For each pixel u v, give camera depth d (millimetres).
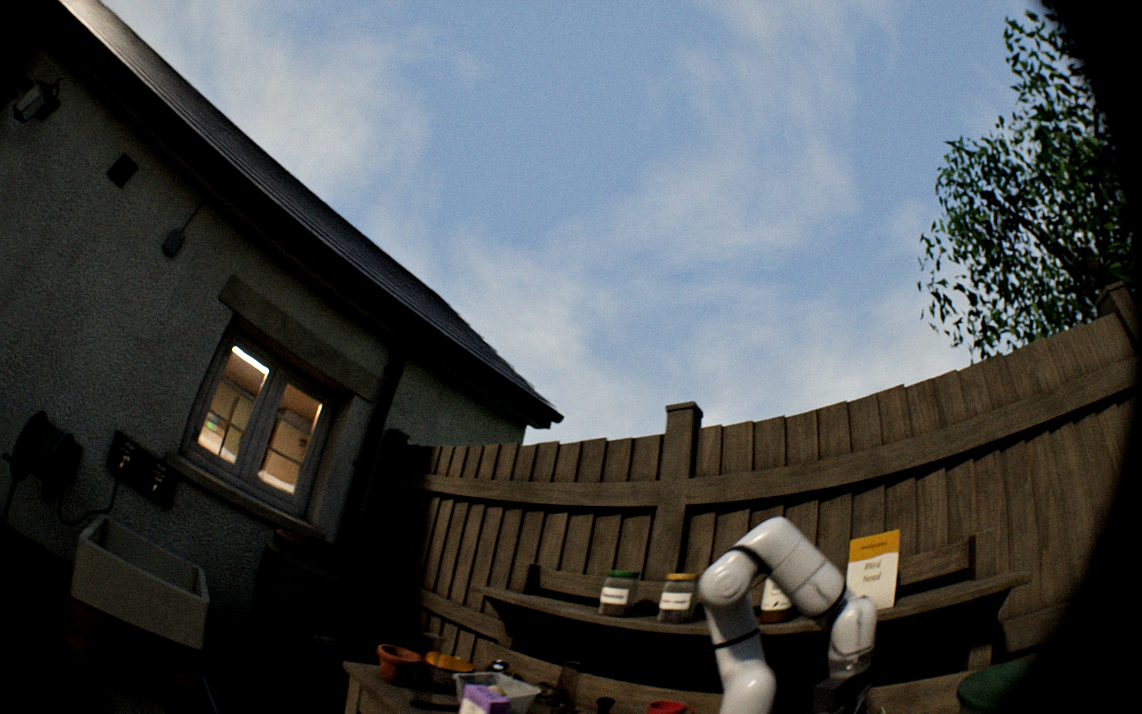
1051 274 1277
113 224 944
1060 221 1019
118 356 954
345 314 2140
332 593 1131
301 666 865
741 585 406
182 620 615
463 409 2697
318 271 1893
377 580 1617
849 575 498
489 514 1462
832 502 753
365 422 2099
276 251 1810
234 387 1665
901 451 656
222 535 1208
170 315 1246
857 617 291
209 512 1195
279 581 1036
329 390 2164
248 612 1132
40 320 556
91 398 781
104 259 905
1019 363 450
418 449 1978
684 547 962
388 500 1907
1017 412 405
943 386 646
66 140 592
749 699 285
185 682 473
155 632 491
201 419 1443
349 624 1132
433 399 2522
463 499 1586
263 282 1737
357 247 3019
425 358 2500
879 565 457
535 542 1260
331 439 2020
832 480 765
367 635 1422
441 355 2468
